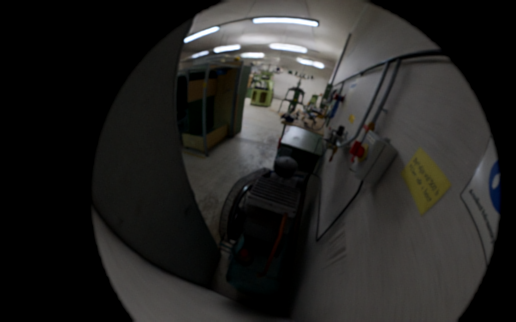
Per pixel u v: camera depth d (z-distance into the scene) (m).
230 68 1.740
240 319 0.308
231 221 0.579
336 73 3.307
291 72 4.169
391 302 0.172
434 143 0.176
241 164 2.412
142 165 0.227
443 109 0.124
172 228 0.458
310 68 7.540
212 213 1.573
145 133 0.196
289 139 1.547
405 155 0.286
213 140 2.474
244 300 1.003
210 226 1.444
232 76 1.956
